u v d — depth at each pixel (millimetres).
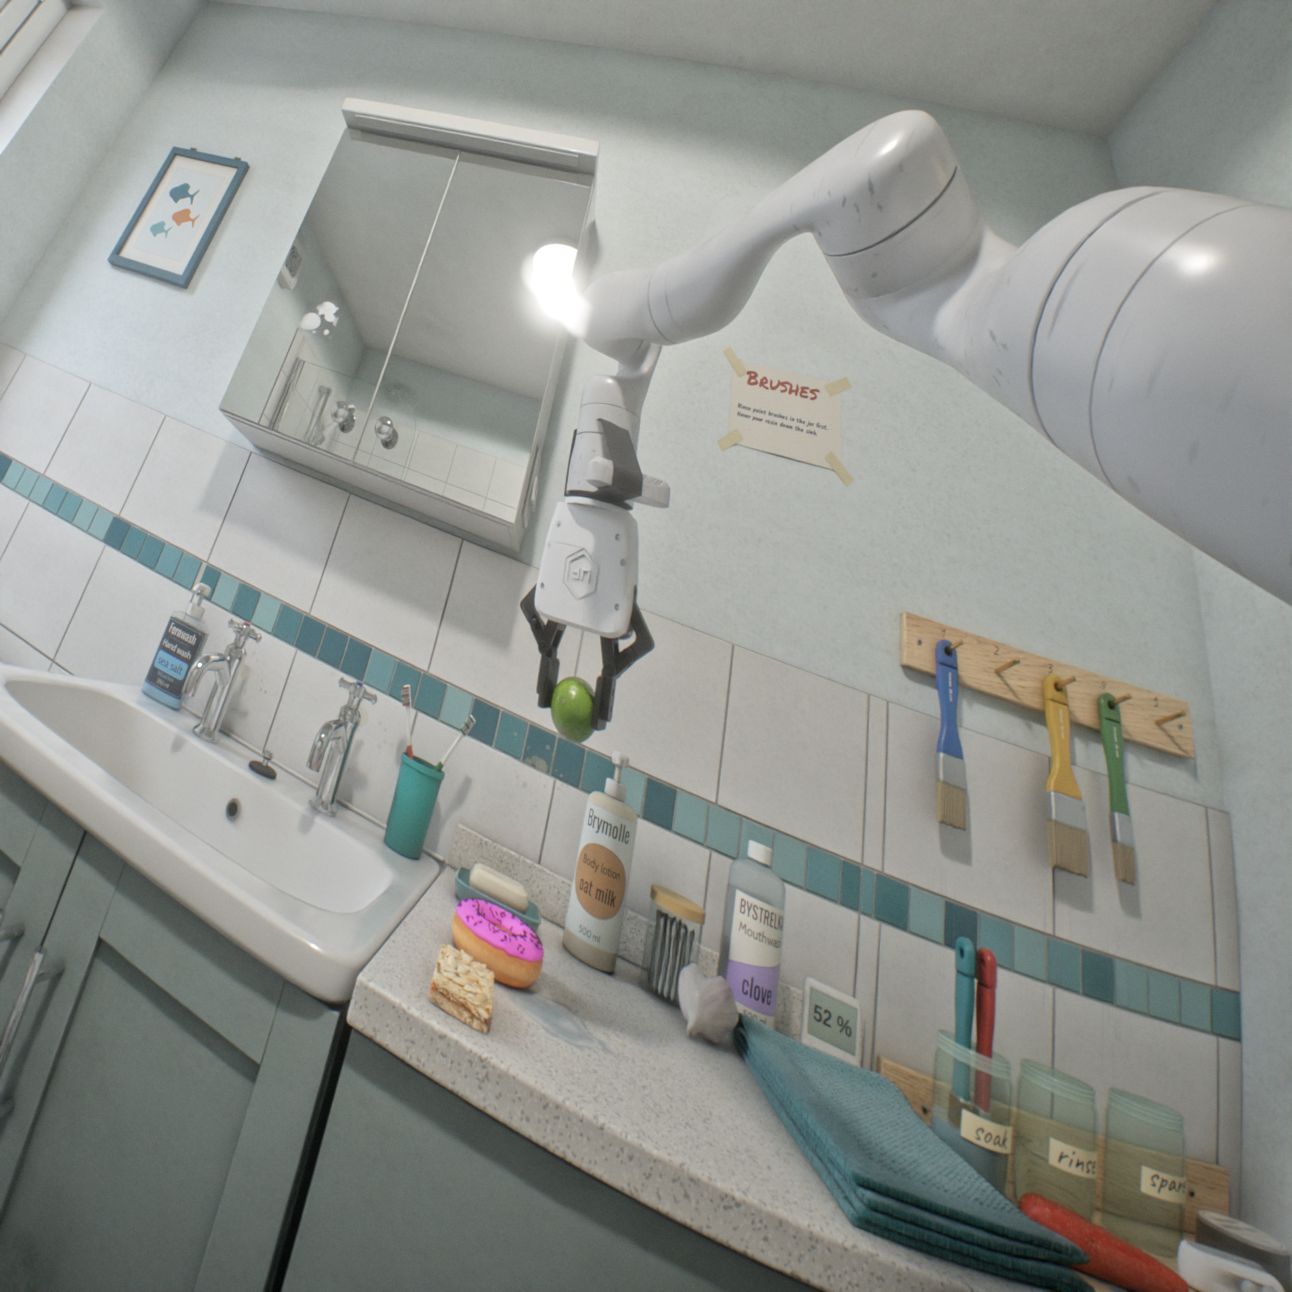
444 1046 419
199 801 804
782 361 1108
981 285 280
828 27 1287
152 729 853
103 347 1377
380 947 517
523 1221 378
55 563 1149
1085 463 192
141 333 1376
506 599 998
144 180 1605
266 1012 453
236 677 921
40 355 1398
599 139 1412
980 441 987
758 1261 349
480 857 838
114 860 515
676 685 904
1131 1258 408
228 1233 393
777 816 811
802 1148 436
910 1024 687
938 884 744
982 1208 369
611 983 659
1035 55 1149
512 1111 397
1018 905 716
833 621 912
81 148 1602
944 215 329
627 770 866
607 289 624
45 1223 409
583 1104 399
